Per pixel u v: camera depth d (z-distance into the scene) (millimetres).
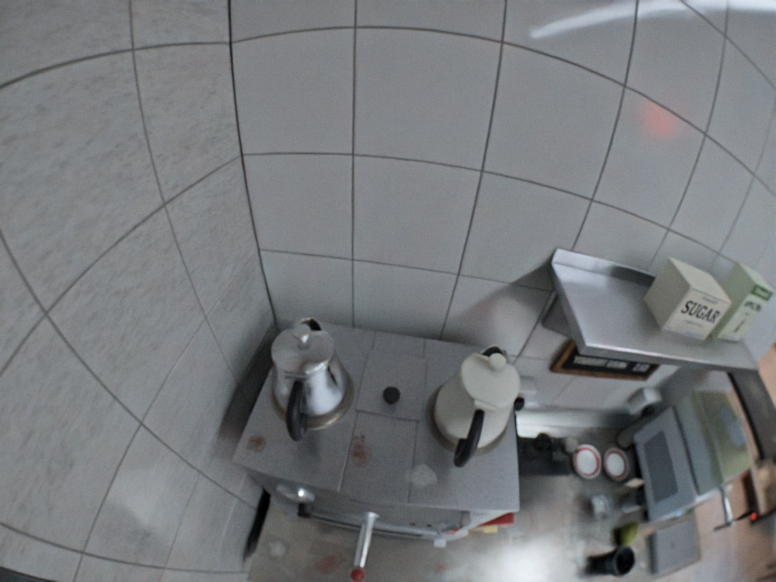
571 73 273
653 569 405
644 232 392
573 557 519
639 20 171
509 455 399
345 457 401
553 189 401
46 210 151
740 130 182
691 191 306
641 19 168
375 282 598
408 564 564
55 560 121
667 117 251
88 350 223
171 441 368
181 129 298
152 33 184
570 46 246
